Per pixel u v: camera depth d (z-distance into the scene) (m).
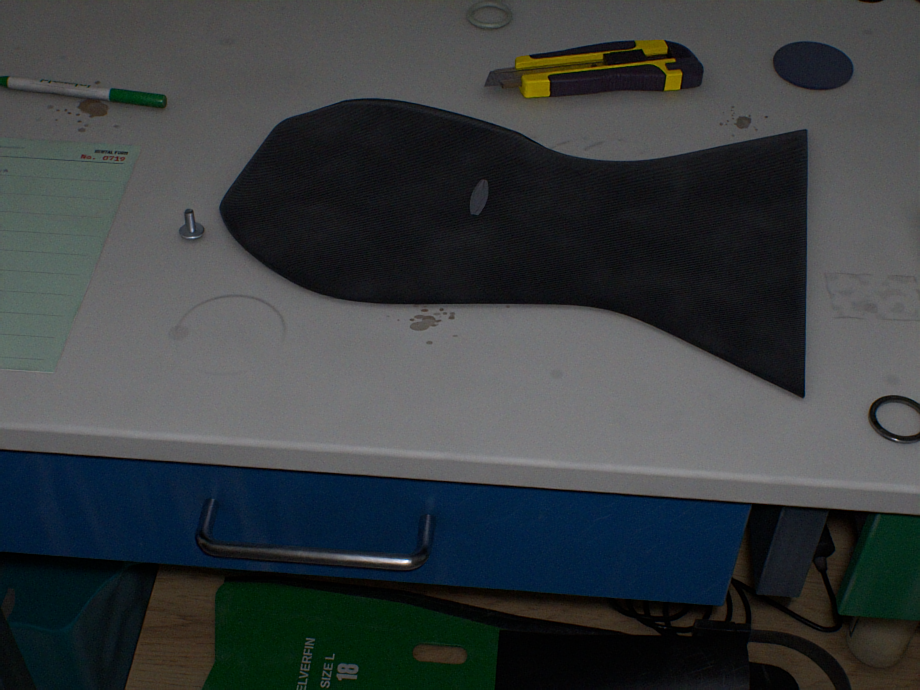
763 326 0.820
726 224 0.883
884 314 0.838
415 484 0.835
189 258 0.866
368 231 0.874
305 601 1.473
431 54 1.025
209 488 0.855
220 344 0.814
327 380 0.795
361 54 1.024
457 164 0.923
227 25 1.049
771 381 0.794
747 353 0.806
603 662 1.366
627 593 0.903
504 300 0.837
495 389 0.791
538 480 0.765
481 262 0.855
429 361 0.806
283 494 0.854
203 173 0.925
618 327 0.827
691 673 1.333
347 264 0.853
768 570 0.896
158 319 0.828
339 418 0.775
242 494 0.857
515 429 0.771
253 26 1.048
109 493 0.868
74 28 1.044
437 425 0.772
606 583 0.896
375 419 0.775
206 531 0.846
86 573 1.762
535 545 0.871
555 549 0.873
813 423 0.776
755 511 0.939
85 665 1.461
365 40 1.036
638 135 0.959
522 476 0.764
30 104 0.976
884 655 1.408
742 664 1.330
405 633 1.447
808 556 0.881
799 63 1.016
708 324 0.822
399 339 0.818
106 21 1.051
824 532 1.503
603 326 0.828
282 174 0.911
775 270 0.854
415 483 0.834
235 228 0.876
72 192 0.909
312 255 0.858
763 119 0.973
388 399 0.785
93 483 0.862
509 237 0.872
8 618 1.718
